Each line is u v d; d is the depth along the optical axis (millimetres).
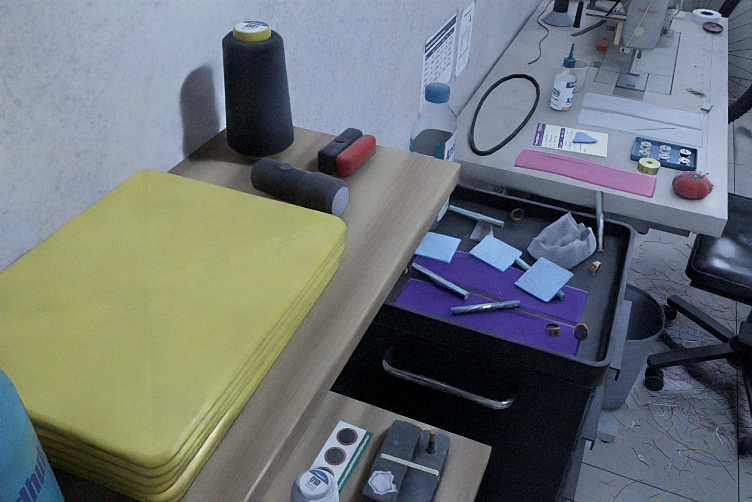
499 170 1326
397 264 529
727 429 1789
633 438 1756
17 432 258
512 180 1328
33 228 498
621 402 1831
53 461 363
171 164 634
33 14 451
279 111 617
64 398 357
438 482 812
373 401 1076
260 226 486
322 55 873
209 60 648
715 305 2183
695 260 1619
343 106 981
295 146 671
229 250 463
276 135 627
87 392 360
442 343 942
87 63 506
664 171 1335
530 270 1036
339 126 986
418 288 1016
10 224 478
